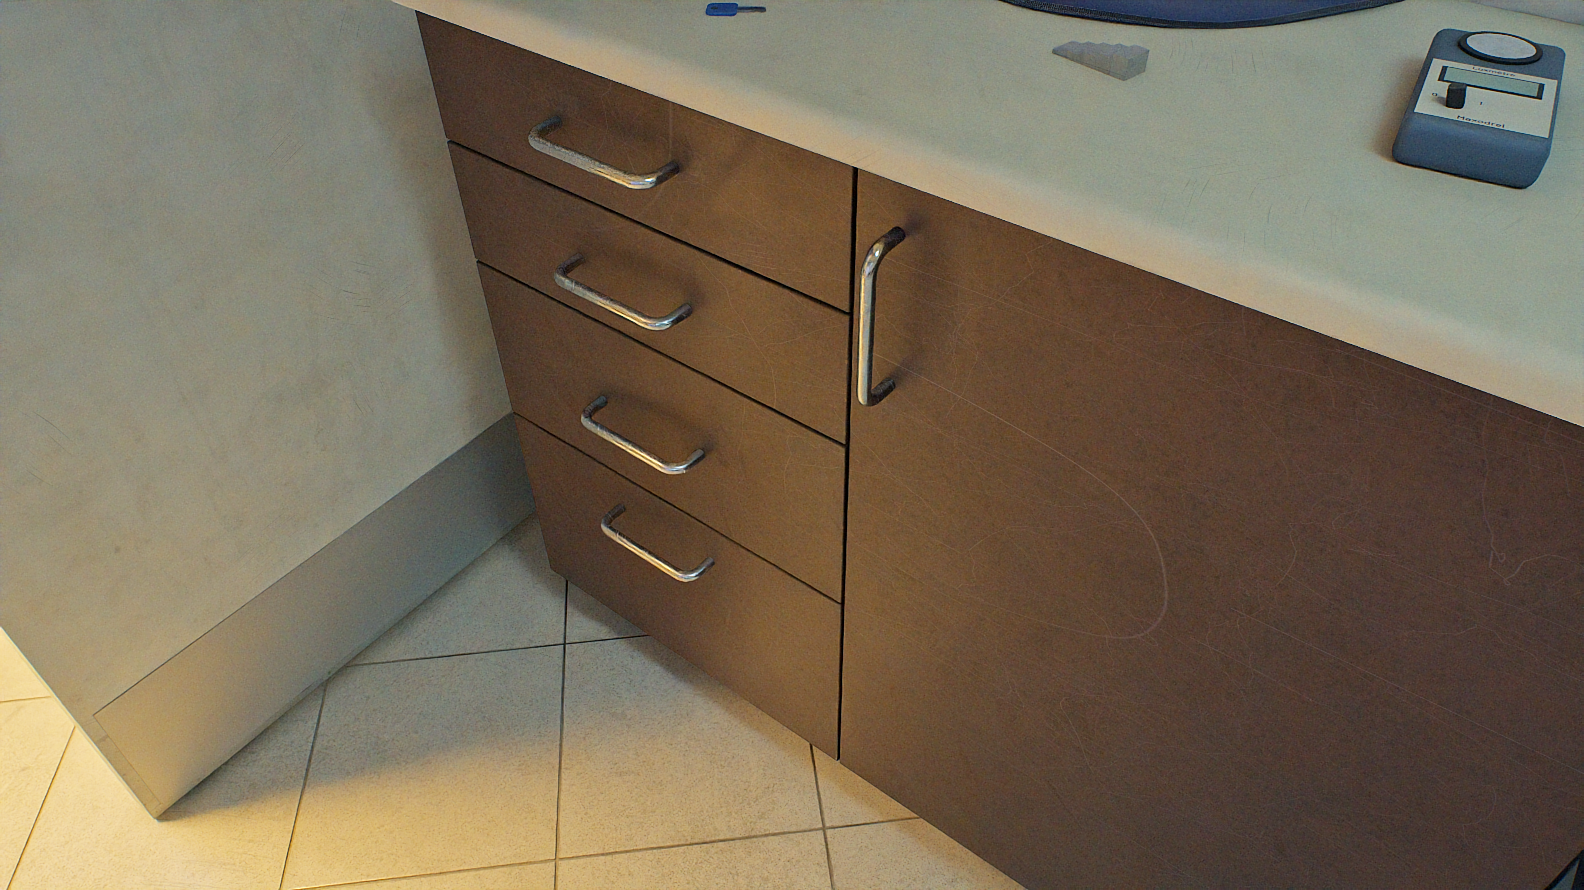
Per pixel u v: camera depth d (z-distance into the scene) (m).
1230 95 0.697
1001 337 0.722
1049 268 0.667
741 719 1.356
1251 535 0.681
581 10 0.820
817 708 1.167
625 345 1.014
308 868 1.225
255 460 1.181
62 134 0.902
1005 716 0.956
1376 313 0.536
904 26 0.787
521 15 0.824
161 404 1.067
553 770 1.309
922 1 0.820
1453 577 0.610
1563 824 0.653
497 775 1.305
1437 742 0.679
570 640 1.450
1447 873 0.732
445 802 1.281
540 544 1.576
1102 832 0.960
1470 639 0.624
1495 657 0.621
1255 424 0.636
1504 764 0.656
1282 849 0.823
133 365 1.028
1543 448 0.540
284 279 1.123
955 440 0.804
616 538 1.159
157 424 1.072
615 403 1.084
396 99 1.147
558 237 0.986
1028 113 0.684
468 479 1.468
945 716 1.017
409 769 1.313
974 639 0.923
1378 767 0.720
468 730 1.352
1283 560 0.677
